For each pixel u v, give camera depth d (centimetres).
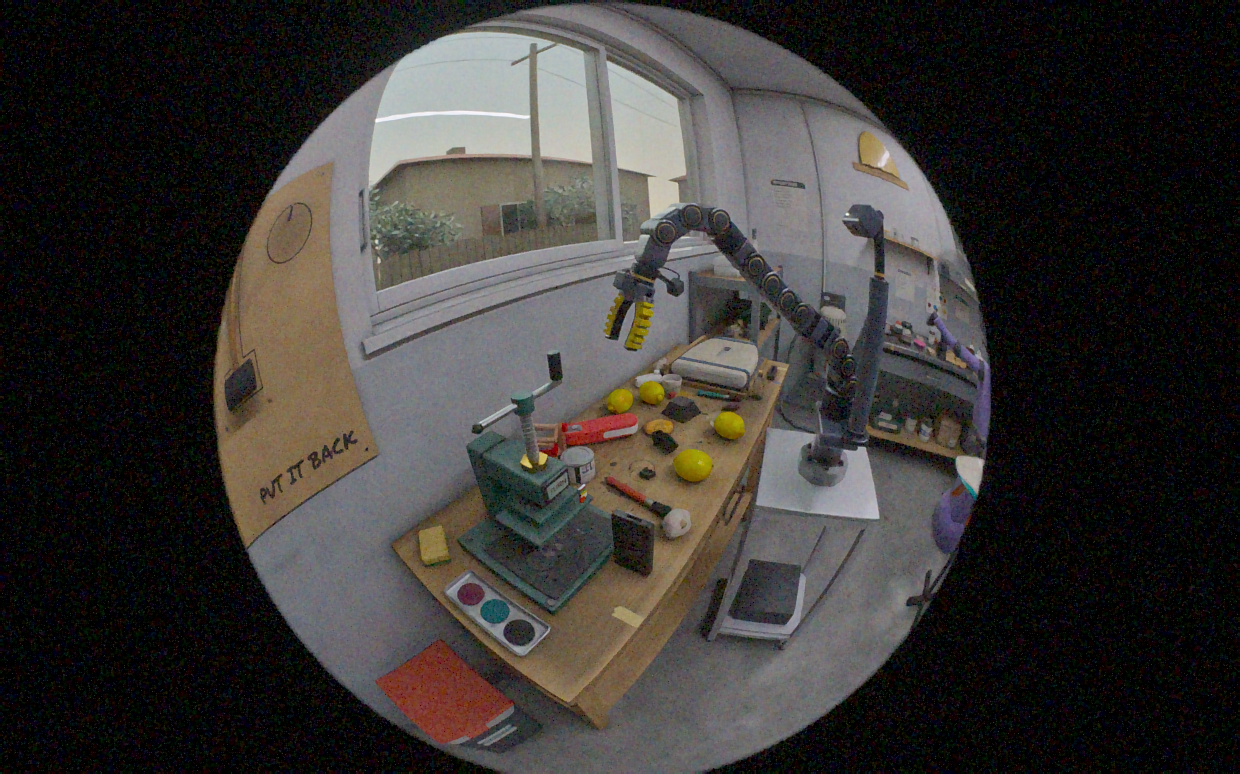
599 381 124.4
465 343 77.6
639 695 97.0
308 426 47.4
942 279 145.9
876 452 209.1
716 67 148.5
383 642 62.4
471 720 49.8
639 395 127.0
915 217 142.6
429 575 60.2
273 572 34.1
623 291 54.3
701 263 179.4
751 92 179.3
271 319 36.2
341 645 48.2
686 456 81.7
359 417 57.4
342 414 54.0
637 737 75.9
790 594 107.3
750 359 128.4
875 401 222.2
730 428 94.3
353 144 37.8
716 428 98.1
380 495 64.4
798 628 92.8
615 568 63.0
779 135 192.4
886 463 195.0
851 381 70.3
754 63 120.5
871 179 158.7
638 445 99.9
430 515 76.8
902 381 210.2
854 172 167.1
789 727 54.4
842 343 67.4
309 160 29.1
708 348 141.0
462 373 78.6
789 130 184.0
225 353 24.7
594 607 54.9
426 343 69.0
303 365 44.9
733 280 155.8
